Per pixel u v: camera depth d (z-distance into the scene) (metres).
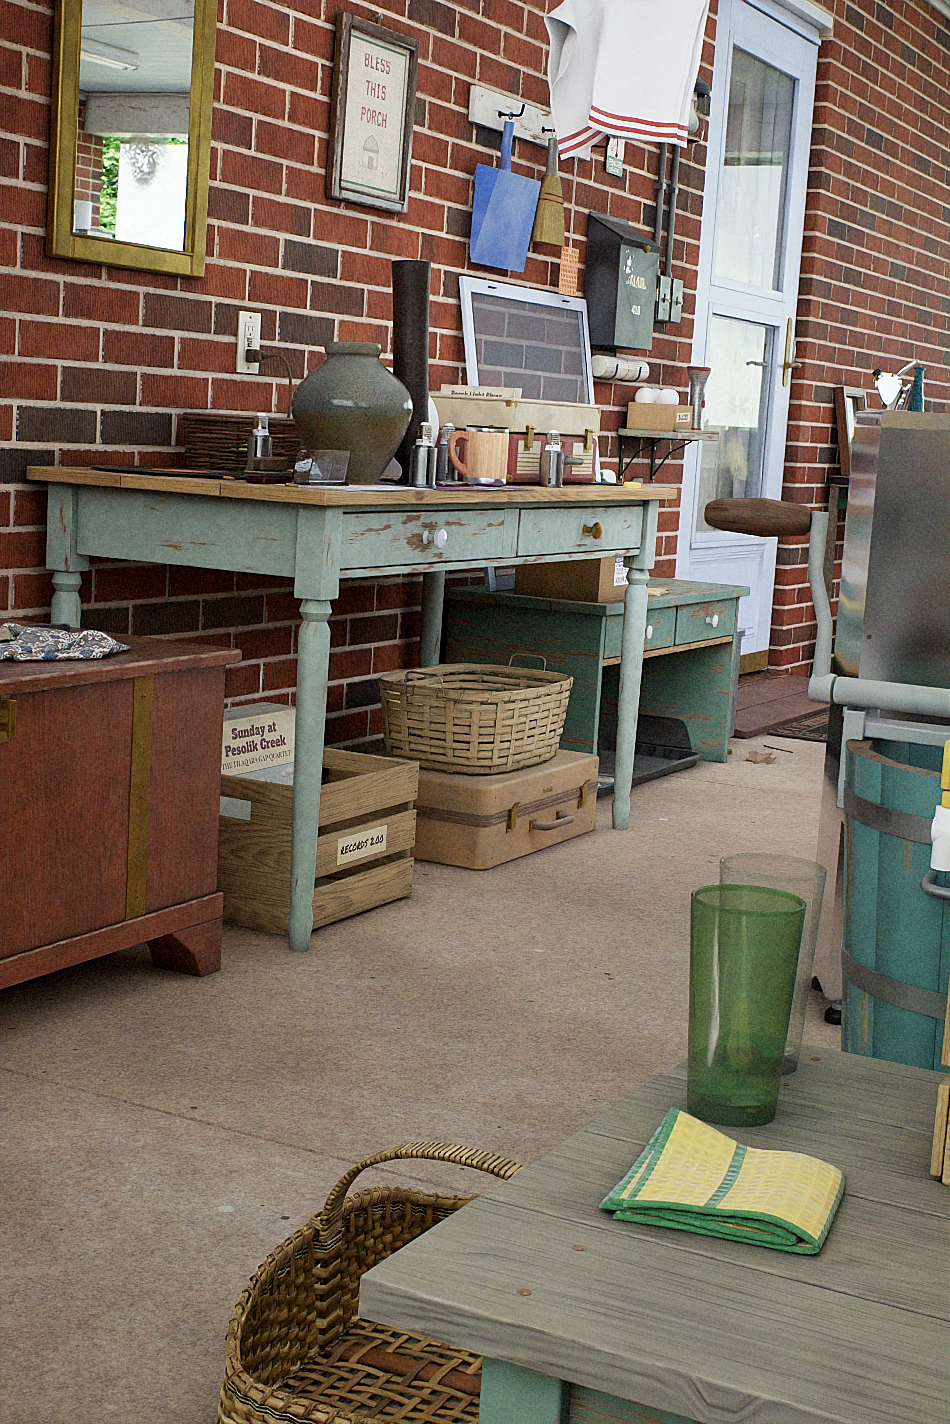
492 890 3.660
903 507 2.785
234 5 3.629
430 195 4.335
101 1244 2.031
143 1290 1.932
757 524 1.557
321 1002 2.905
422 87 4.248
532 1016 2.900
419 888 3.640
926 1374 0.890
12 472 3.254
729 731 5.579
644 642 4.651
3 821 2.561
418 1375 1.783
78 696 2.664
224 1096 2.486
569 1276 0.969
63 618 3.314
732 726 5.595
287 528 3.100
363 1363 1.804
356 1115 2.448
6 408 3.222
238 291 3.748
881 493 2.782
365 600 4.301
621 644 4.532
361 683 4.328
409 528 3.304
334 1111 2.457
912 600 2.803
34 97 3.196
